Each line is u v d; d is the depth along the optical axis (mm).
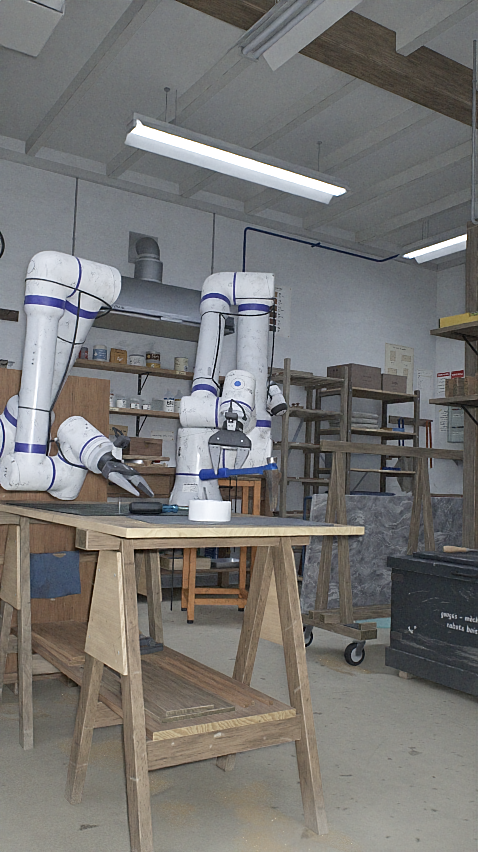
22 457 1998
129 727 1510
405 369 6613
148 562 2486
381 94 4088
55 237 4916
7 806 1733
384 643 3666
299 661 1759
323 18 2965
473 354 3449
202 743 1580
